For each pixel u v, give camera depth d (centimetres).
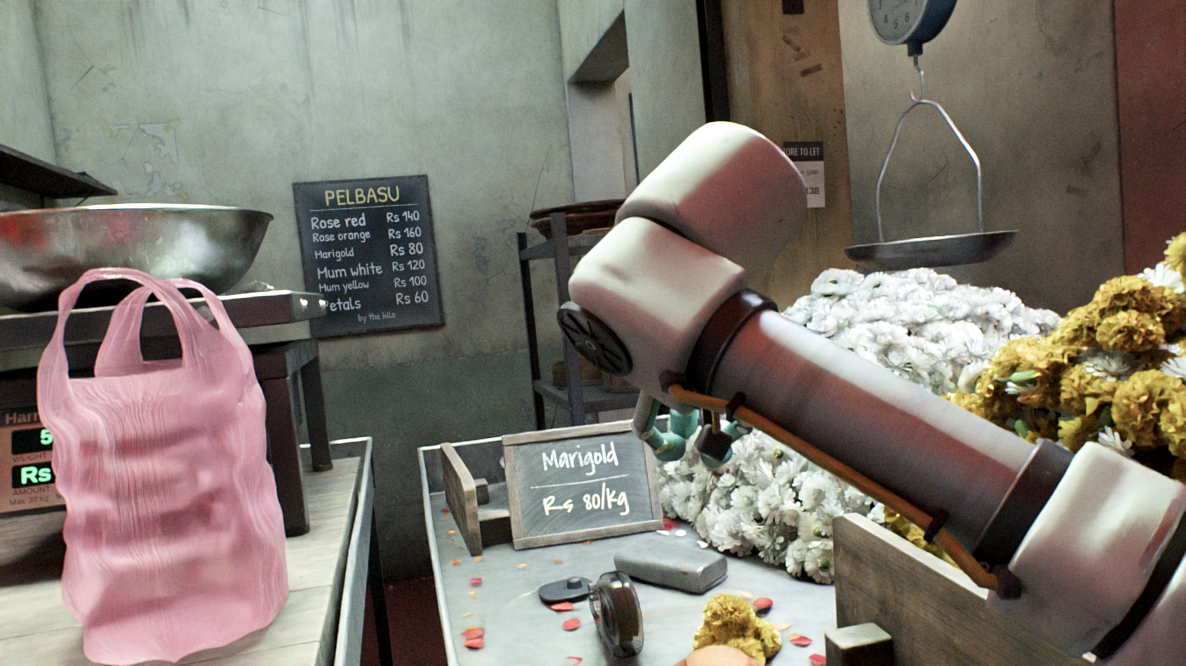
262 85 337.9
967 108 297.7
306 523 83.0
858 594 73.8
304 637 57.2
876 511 76.2
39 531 95.0
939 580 61.5
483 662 78.3
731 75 196.3
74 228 78.3
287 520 82.4
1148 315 67.4
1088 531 28.9
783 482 96.2
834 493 91.4
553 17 363.6
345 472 112.2
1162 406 59.9
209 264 88.1
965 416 33.2
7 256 78.9
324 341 349.3
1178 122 220.3
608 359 41.0
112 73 325.1
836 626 78.6
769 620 82.0
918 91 323.2
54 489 76.7
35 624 64.6
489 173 361.1
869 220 365.7
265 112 338.8
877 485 33.3
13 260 79.1
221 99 334.7
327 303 347.3
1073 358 71.8
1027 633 52.8
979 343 100.2
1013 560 29.8
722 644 72.9
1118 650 28.7
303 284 346.0
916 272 120.4
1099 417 66.8
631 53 268.5
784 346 36.0
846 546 75.0
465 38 355.4
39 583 75.2
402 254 353.2
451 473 118.7
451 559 106.5
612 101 368.8
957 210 308.9
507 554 106.7
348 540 98.4
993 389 76.7
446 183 357.1
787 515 93.5
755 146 41.7
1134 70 231.2
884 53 341.7
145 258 82.5
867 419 33.6
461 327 362.2
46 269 79.7
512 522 107.6
